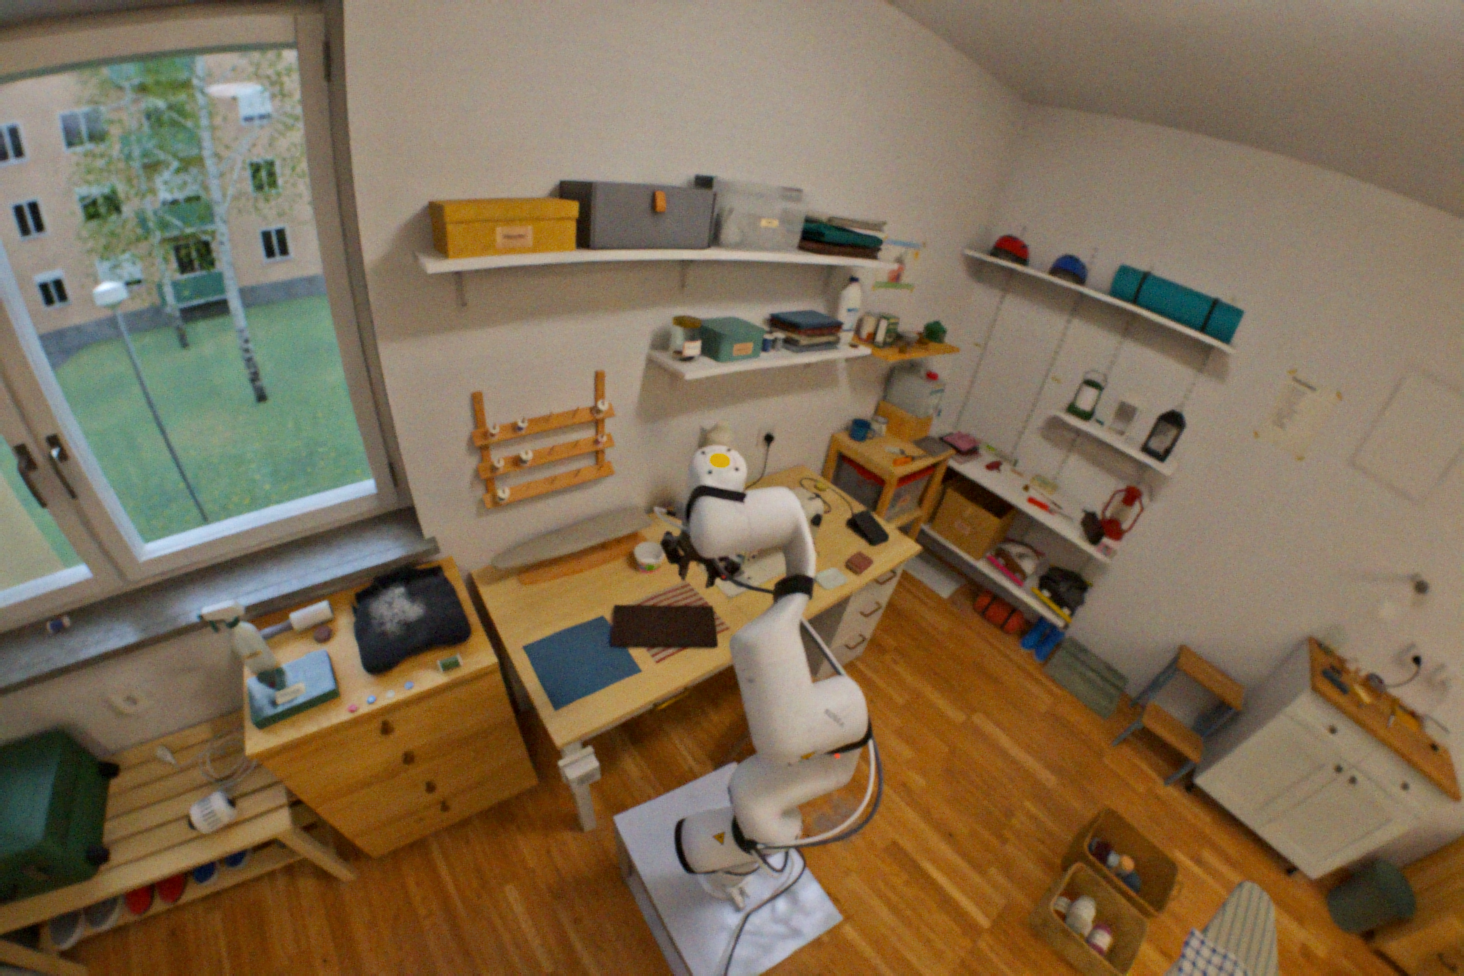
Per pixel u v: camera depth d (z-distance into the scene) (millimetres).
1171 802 1648
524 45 778
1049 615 2095
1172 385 1715
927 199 1743
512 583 1404
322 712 891
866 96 1311
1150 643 2033
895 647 2329
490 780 1364
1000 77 1537
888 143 1472
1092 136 1616
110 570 848
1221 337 1353
